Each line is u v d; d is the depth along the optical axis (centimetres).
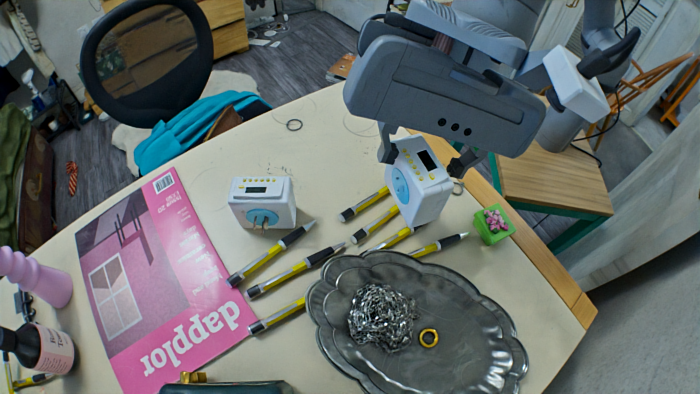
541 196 57.1
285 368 30.2
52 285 27.4
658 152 70.6
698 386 15.8
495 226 37.4
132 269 33.6
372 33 20.9
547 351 31.7
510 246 39.3
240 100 87.3
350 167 44.6
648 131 185.4
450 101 24.2
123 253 34.6
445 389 29.3
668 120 206.5
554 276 37.2
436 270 35.3
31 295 28.2
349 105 23.7
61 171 128.8
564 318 34.0
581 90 11.6
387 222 40.3
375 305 34.2
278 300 34.2
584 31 42.5
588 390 37.6
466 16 16.4
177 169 42.9
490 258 38.3
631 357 34.2
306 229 38.3
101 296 31.0
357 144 46.9
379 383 28.8
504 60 16.1
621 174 151.9
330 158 45.2
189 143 77.4
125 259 34.2
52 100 123.4
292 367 30.4
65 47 124.5
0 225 63.9
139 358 28.0
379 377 29.5
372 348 31.7
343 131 48.2
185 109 80.8
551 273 37.4
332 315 32.6
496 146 28.0
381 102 23.7
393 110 24.3
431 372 30.4
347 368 29.1
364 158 45.6
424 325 33.2
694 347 21.2
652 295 42.0
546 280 36.9
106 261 33.6
